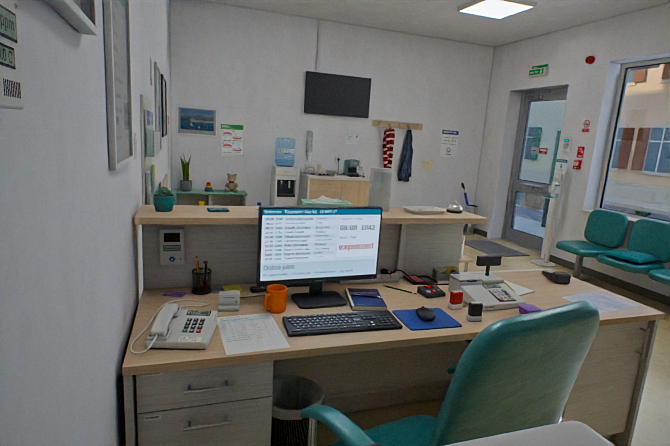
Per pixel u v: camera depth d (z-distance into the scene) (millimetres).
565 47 5624
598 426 2117
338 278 1903
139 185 1962
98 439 1046
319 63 6090
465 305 1961
